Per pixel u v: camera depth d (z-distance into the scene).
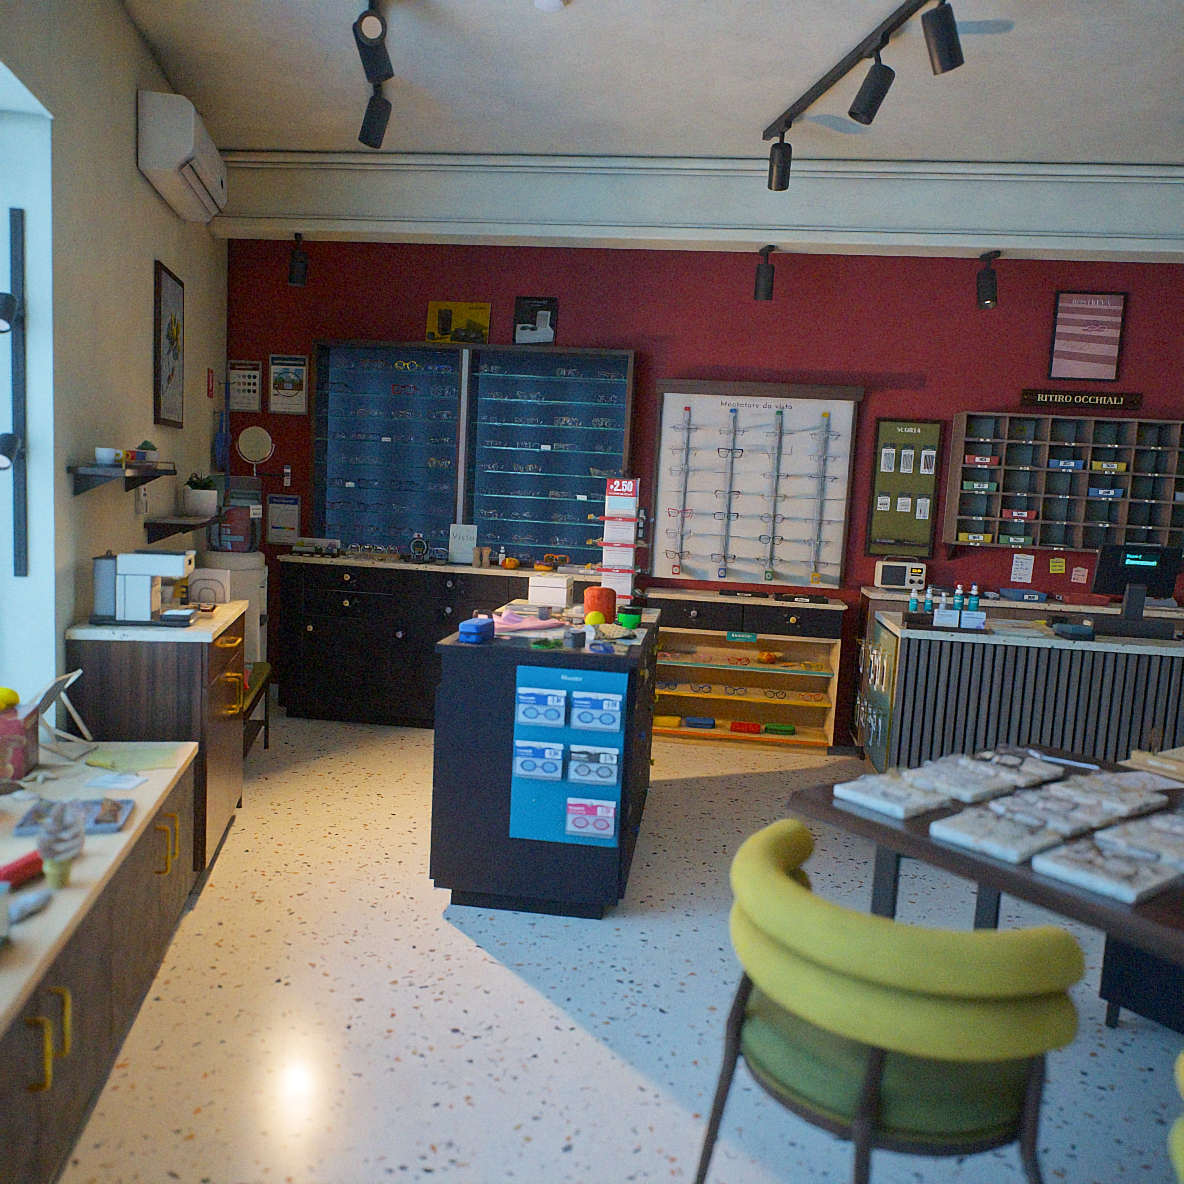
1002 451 5.232
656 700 4.212
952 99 3.993
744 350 5.560
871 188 4.806
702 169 4.876
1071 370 5.341
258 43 3.814
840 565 5.596
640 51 3.705
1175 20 3.257
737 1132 2.235
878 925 1.572
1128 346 5.315
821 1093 1.627
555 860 3.235
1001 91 3.890
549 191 4.993
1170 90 3.798
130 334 3.767
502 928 3.184
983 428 5.436
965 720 3.883
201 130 3.950
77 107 3.074
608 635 3.487
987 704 3.847
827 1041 1.723
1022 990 1.527
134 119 3.731
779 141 4.263
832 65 3.737
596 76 3.954
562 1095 2.336
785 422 5.557
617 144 4.733
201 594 3.844
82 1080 2.036
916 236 4.776
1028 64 3.639
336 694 5.595
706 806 4.516
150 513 4.166
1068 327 5.320
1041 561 5.486
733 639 5.434
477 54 3.808
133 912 2.417
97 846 2.248
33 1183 1.759
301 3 3.466
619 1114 2.276
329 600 5.541
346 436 5.855
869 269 5.434
